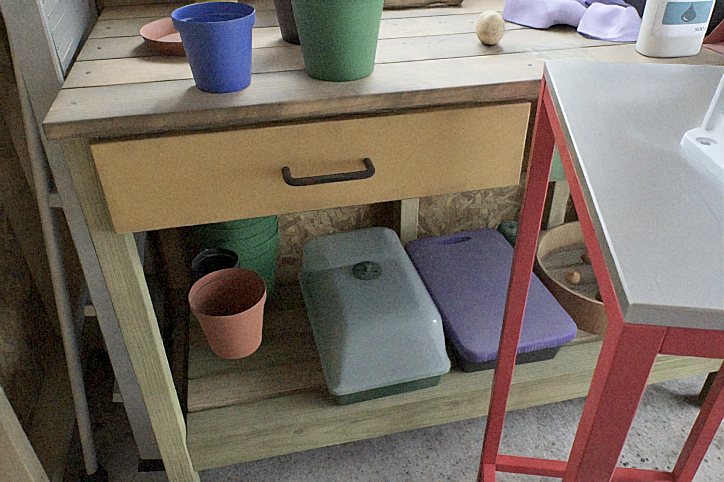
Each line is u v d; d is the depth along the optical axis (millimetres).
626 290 370
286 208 830
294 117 779
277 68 829
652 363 383
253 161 780
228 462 1135
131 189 764
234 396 1165
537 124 752
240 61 738
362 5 724
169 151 748
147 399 988
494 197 1675
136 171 753
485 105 815
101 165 738
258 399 1173
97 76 807
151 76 806
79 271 1431
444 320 1227
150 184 766
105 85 781
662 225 428
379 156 817
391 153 819
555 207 1646
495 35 884
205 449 1101
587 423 434
